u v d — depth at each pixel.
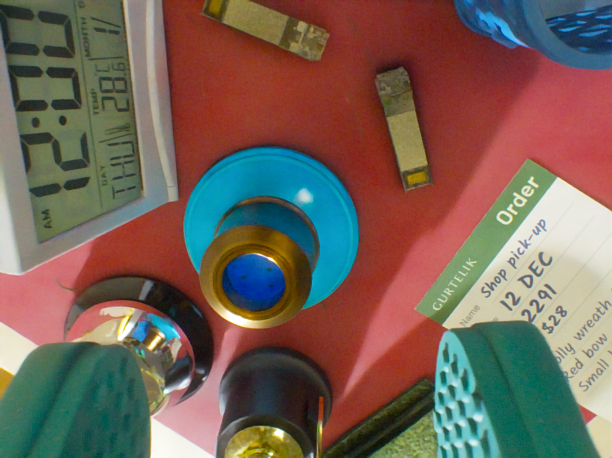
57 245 0.204
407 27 0.246
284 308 0.225
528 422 0.054
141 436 0.079
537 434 0.053
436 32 0.245
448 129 0.259
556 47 0.136
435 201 0.271
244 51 0.254
